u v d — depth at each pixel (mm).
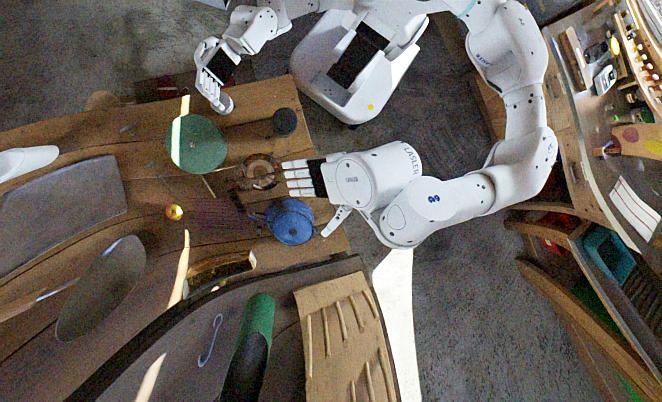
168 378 658
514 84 572
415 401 1178
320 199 950
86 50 1573
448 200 345
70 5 1653
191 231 777
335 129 1778
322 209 934
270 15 780
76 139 797
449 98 2010
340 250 867
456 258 1487
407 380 1191
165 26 1807
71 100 1403
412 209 321
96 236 704
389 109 1898
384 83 1574
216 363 674
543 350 1367
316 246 860
